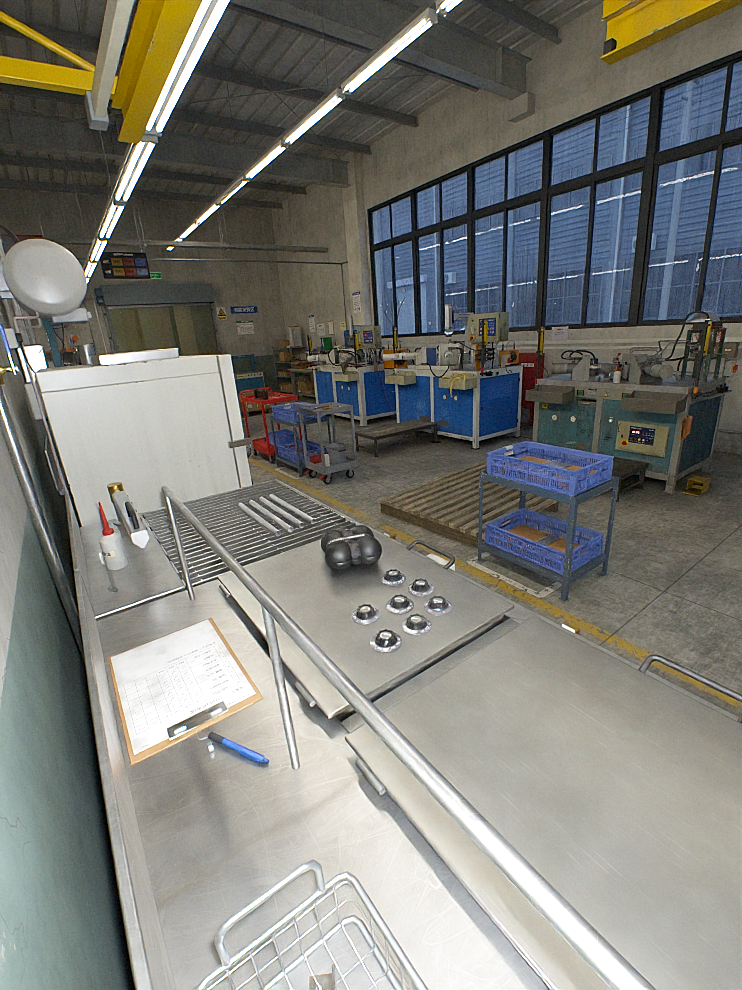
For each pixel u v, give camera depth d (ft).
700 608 7.715
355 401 25.340
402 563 3.842
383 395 25.649
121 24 2.923
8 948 1.027
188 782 2.119
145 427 5.728
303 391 38.990
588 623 7.577
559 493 7.751
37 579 3.171
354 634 2.970
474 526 10.782
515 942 1.391
